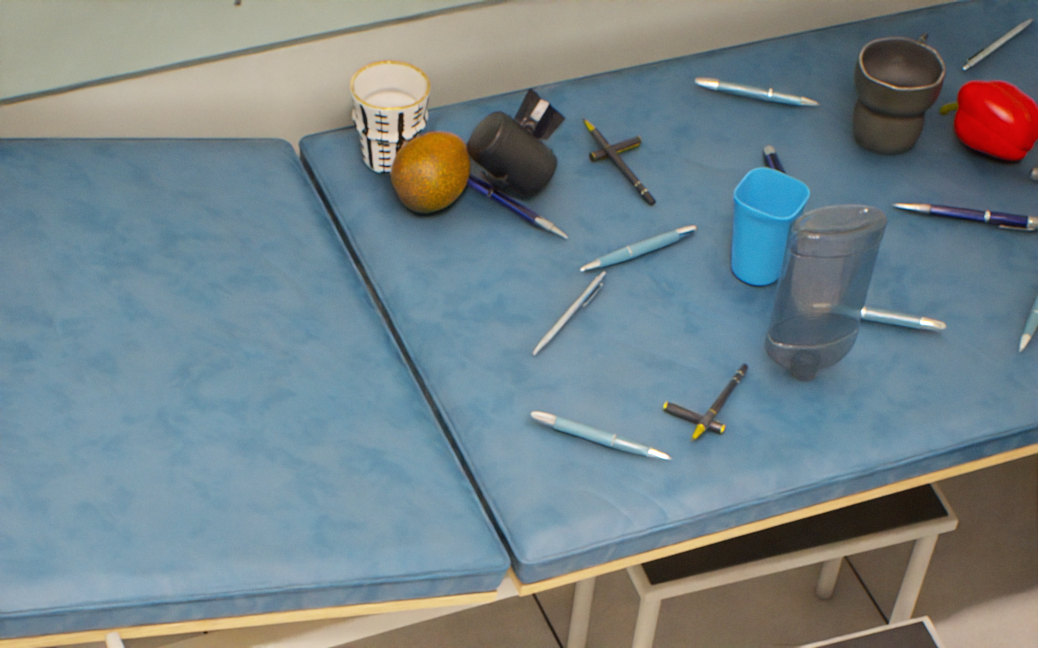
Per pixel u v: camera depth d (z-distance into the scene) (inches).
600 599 110.35
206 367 77.67
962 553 113.41
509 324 82.73
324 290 82.48
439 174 84.20
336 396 78.63
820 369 82.09
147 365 76.80
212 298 80.32
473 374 81.02
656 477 78.31
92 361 76.12
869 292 84.78
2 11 79.94
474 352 81.72
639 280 84.65
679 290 84.42
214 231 82.96
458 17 89.00
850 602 111.04
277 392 77.87
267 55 86.86
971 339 83.50
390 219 85.89
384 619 77.34
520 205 86.01
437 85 91.39
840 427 80.28
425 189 84.31
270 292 81.52
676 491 77.99
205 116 88.04
